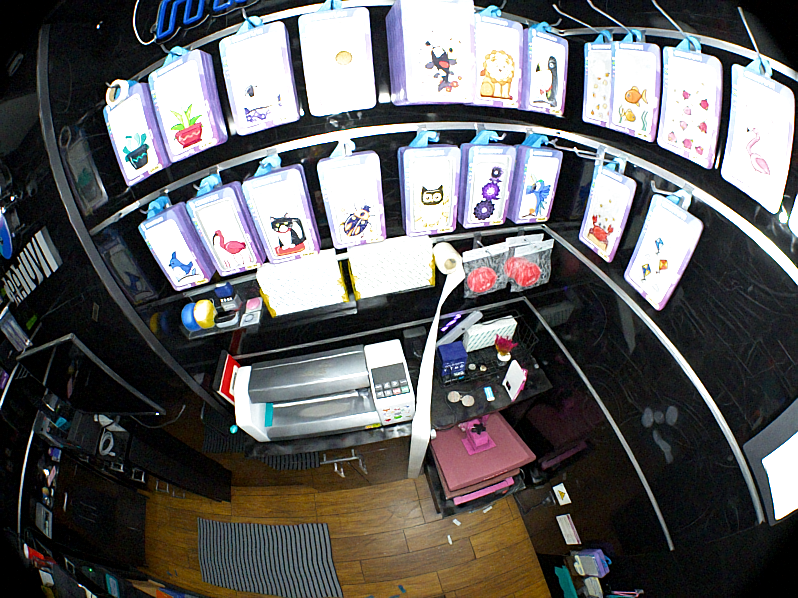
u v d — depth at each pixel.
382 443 0.774
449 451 0.979
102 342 0.369
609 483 0.489
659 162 0.282
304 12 0.264
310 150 0.462
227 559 0.841
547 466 0.835
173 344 0.504
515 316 0.961
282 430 0.694
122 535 0.555
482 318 0.920
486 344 0.928
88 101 0.155
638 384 0.430
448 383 0.848
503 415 1.180
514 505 1.120
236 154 0.421
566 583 0.497
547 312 0.778
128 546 0.537
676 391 0.319
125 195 0.351
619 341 0.490
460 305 0.849
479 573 0.844
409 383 0.679
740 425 0.146
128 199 0.363
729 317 0.200
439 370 0.857
